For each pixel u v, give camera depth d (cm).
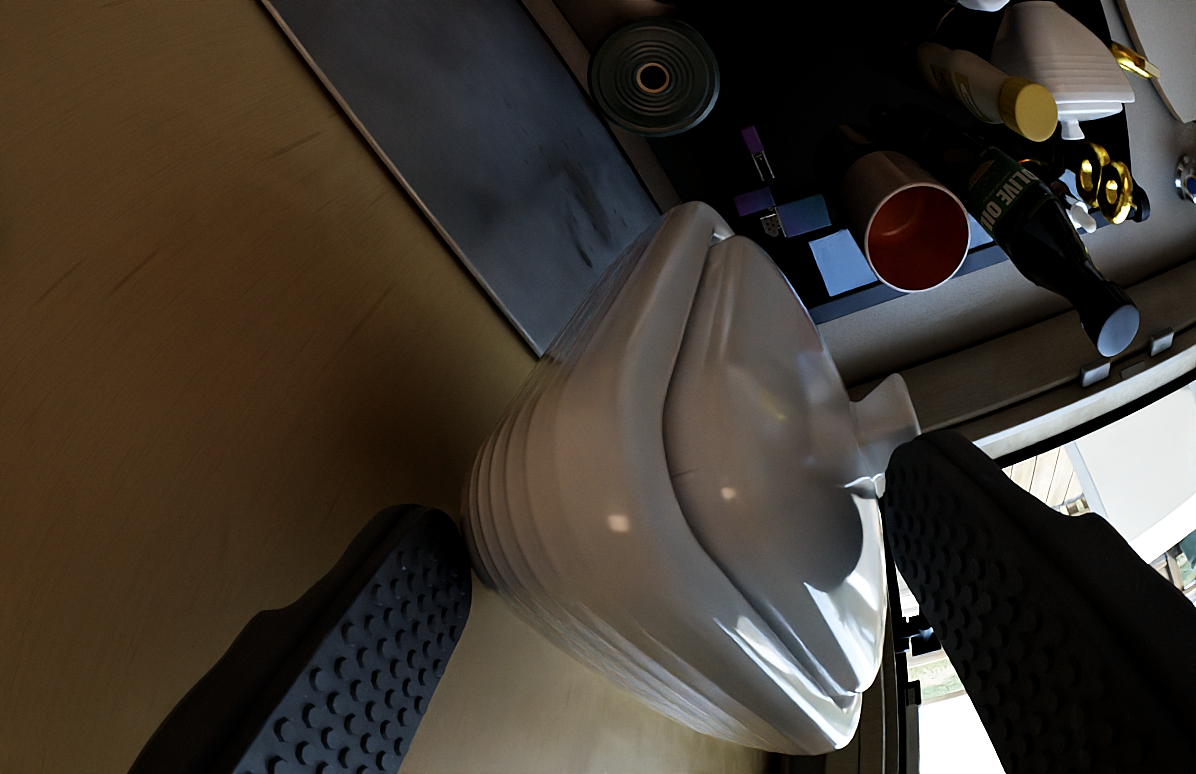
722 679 5.3
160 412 6.6
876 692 26.9
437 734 9.6
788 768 27.4
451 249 15.9
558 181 23.8
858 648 6.5
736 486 5.1
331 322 11.0
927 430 39.7
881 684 27.1
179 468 6.7
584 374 5.2
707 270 8.7
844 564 6.3
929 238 29.8
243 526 7.6
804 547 5.5
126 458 5.7
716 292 7.6
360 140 13.1
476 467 6.7
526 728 12.0
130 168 6.1
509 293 17.3
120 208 6.0
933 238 29.3
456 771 9.4
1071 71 13.6
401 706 5.5
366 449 11.0
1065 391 32.0
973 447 5.7
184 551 6.3
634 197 34.2
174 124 7.2
